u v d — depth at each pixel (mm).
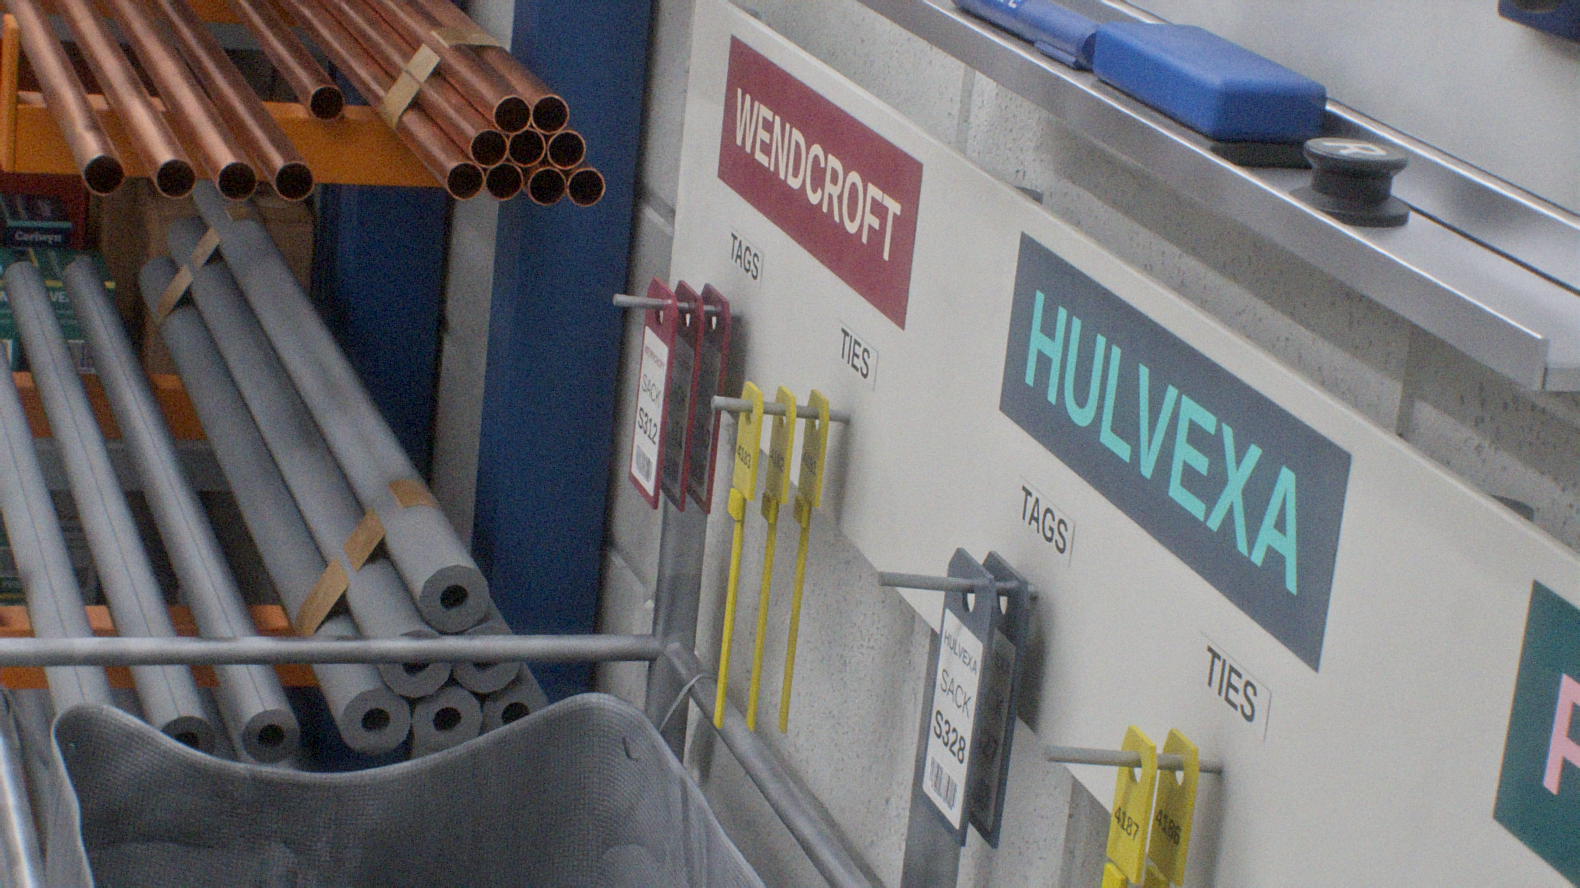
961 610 1355
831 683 1747
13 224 3123
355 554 2031
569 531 2142
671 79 2039
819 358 1615
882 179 1532
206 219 2724
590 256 2092
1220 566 1193
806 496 1579
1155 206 1369
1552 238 1041
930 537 1470
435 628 1923
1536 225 1050
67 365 2505
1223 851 1190
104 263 3008
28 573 2085
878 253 1536
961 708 1353
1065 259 1331
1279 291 1263
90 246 3254
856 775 1709
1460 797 1033
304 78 2043
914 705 1630
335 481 2156
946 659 1370
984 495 1410
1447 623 1041
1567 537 1069
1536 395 1088
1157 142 1176
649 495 1735
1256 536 1167
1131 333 1269
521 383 2103
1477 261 1058
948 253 1453
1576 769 969
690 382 1719
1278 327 1263
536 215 2074
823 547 1761
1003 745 1347
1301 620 1134
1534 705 991
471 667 1933
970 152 1566
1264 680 1161
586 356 2111
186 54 2121
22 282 2719
